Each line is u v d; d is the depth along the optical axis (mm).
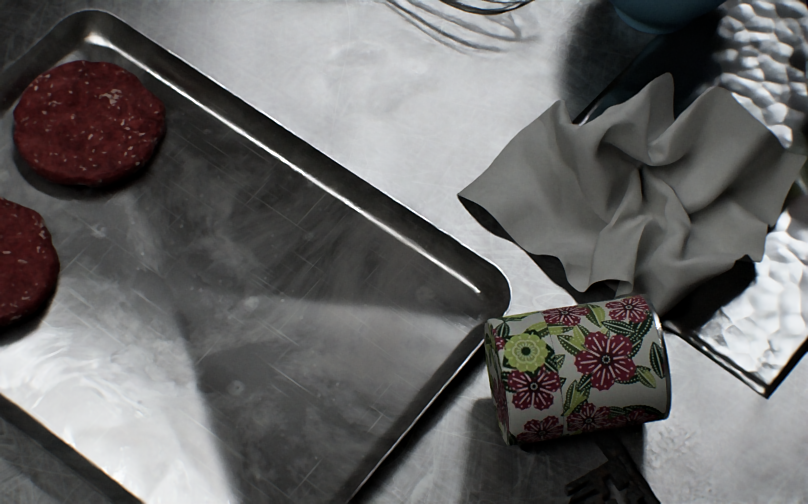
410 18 1235
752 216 1136
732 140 1137
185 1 1242
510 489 1054
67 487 1053
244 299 1116
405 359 1095
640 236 1112
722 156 1142
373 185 1140
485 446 1068
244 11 1237
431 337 1103
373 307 1113
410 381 1087
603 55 1220
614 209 1146
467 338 1101
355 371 1090
